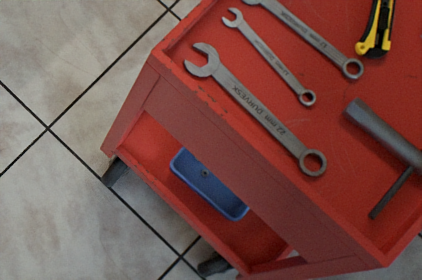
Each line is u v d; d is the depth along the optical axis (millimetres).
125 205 1860
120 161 1781
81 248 1835
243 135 1098
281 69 1150
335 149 1128
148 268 1824
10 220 1851
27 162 1883
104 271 1823
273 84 1151
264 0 1175
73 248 1835
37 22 1963
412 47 1163
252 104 1137
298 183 1082
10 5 1974
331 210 1074
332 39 1166
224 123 1112
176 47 1165
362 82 1151
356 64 1153
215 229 1645
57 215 1853
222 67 1150
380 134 1109
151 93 1246
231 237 1641
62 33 1956
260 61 1159
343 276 1818
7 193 1866
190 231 1843
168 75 1138
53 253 1833
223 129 1130
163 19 1963
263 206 1236
